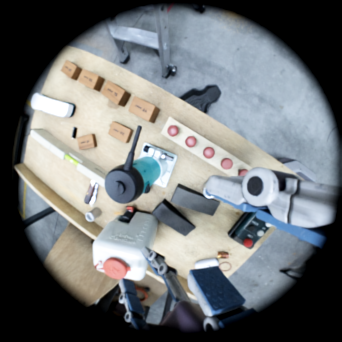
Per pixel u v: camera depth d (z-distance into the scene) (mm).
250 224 369
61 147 415
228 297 76
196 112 367
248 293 1439
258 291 1416
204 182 400
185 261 464
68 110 389
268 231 400
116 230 333
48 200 446
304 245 1231
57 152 399
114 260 271
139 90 377
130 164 220
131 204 450
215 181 83
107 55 1161
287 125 1064
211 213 409
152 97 376
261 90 1044
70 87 404
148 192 411
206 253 446
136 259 282
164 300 1642
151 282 1318
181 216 417
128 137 391
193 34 1030
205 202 396
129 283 233
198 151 346
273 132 1092
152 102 378
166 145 396
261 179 55
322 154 1054
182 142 348
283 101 1033
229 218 410
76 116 420
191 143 300
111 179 223
